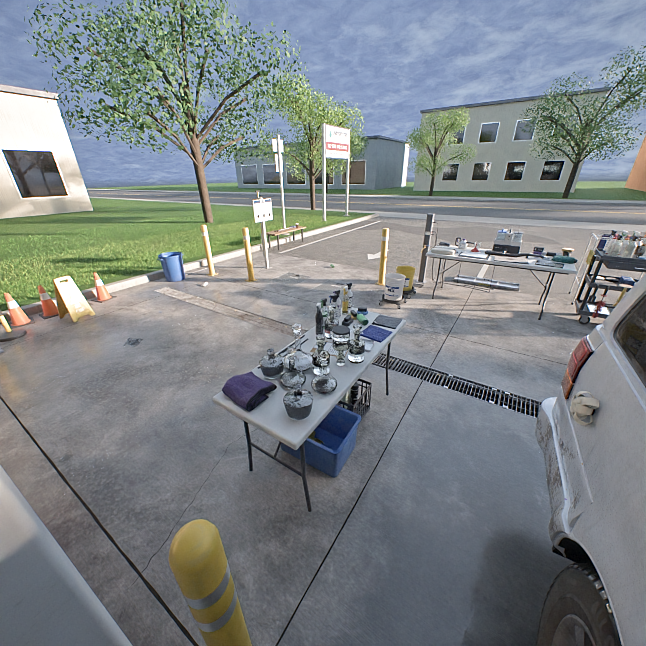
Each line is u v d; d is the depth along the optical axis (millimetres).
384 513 1781
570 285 5255
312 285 5469
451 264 6572
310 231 9933
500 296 4844
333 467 1938
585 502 1010
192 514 1793
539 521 1726
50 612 385
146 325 4096
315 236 9804
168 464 2108
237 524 1738
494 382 2876
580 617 945
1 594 335
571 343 3495
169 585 1483
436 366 3129
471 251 4555
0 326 4139
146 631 1334
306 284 5524
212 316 4333
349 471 2036
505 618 1354
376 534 1678
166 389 2853
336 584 1476
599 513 919
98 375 3073
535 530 1683
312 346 2114
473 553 1587
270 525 1730
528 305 4502
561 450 1314
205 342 3652
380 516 1765
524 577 1490
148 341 3695
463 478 1976
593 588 900
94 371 3138
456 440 2259
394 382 2900
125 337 3797
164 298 5008
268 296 5009
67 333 3920
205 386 2885
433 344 3527
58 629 399
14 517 329
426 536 1664
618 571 754
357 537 1665
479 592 1439
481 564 1542
